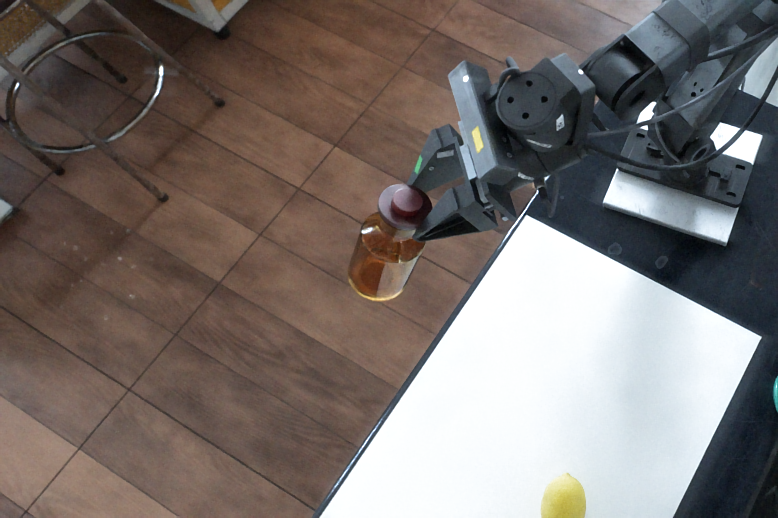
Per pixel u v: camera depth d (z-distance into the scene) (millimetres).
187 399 1762
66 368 1788
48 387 1768
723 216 1084
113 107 2101
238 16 2245
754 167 1138
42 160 1940
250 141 2063
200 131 2073
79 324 1835
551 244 1077
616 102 776
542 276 1056
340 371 1797
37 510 1654
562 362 1004
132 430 1730
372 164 2039
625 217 1099
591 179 1124
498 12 2272
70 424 1733
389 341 1830
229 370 1793
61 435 1723
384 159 2046
